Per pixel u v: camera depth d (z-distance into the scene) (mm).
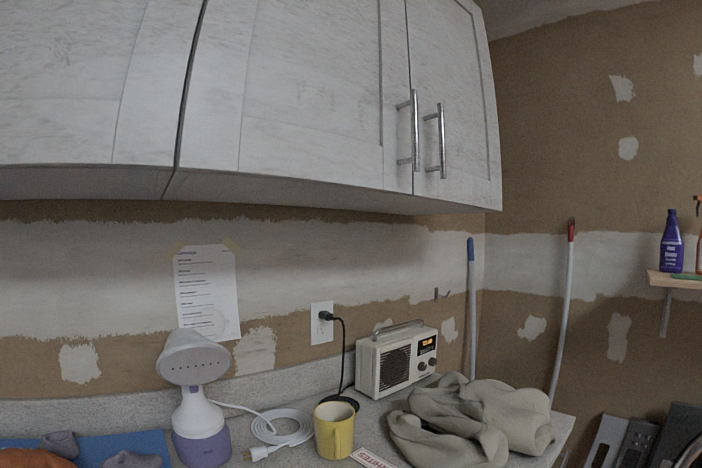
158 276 553
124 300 508
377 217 917
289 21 364
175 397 553
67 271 430
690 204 618
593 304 938
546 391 1068
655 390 689
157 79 264
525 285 1180
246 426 606
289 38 368
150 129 268
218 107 313
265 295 708
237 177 363
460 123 629
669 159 669
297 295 762
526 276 1177
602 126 870
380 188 473
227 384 630
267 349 713
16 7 130
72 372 426
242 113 339
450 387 694
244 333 676
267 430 591
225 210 640
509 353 1227
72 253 437
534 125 1107
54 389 394
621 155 825
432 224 1085
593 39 818
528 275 1169
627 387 786
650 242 756
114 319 493
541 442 463
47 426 358
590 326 942
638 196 786
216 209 627
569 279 988
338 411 582
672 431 541
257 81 347
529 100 1109
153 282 547
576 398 954
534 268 1147
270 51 353
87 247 457
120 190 398
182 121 298
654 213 739
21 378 345
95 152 233
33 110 179
